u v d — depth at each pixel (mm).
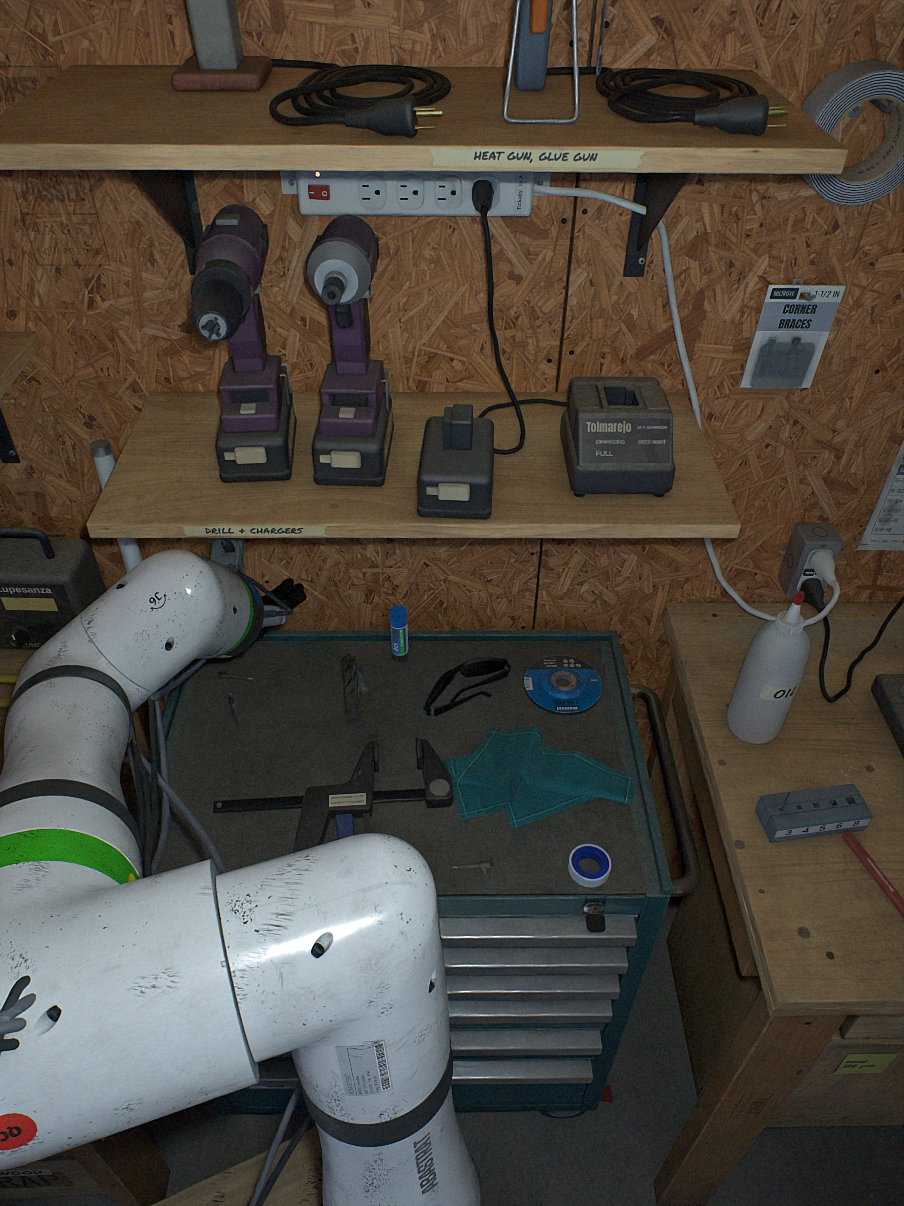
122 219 969
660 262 1008
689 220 977
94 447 1140
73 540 1187
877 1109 1488
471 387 1113
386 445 966
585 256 1003
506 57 869
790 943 950
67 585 1137
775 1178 1564
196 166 674
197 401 1091
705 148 670
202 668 1305
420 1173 577
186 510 922
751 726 1131
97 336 1061
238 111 736
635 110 750
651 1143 1605
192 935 452
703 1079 1623
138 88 794
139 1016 432
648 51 867
